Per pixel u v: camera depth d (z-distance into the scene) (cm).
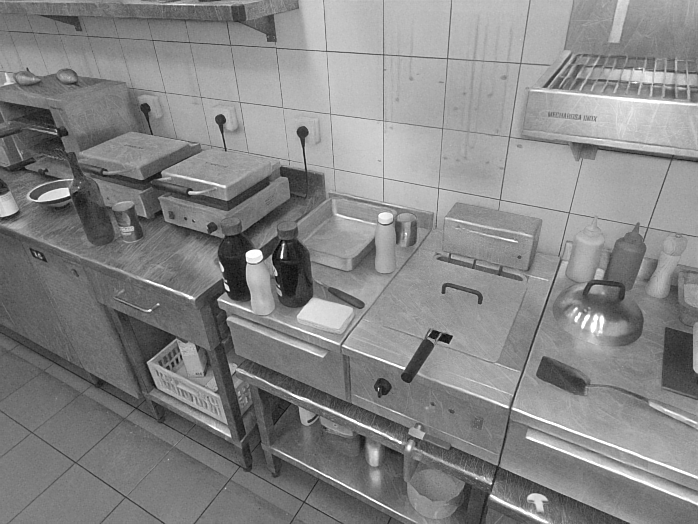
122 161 165.6
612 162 126.2
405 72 142.0
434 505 140.1
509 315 120.0
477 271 136.3
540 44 120.8
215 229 152.0
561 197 137.6
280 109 171.9
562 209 139.2
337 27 145.5
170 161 172.5
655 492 87.1
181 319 143.4
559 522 105.0
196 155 168.3
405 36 136.7
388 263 135.8
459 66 133.4
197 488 179.0
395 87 145.9
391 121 152.3
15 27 225.3
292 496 174.7
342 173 172.5
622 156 124.3
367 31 141.5
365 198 165.6
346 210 165.5
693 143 76.4
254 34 161.5
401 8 133.3
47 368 234.8
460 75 134.5
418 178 157.9
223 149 196.8
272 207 168.2
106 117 191.0
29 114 207.2
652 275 123.8
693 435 90.0
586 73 110.5
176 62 185.6
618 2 101.1
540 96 84.2
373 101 152.0
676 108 75.2
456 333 115.4
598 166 128.4
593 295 114.4
